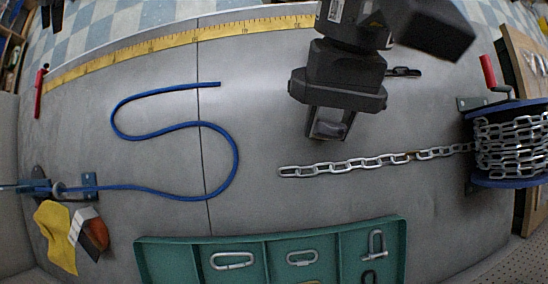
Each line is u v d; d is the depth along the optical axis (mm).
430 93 378
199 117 379
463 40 76
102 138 377
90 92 384
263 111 378
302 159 373
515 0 1202
